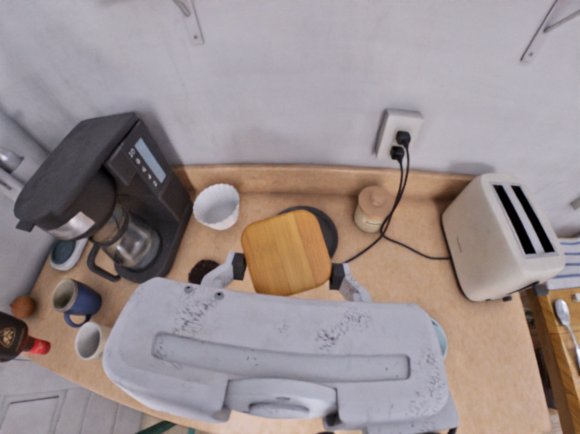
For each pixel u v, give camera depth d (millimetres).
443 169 533
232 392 84
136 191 469
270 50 342
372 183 587
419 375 98
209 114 467
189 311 121
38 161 557
